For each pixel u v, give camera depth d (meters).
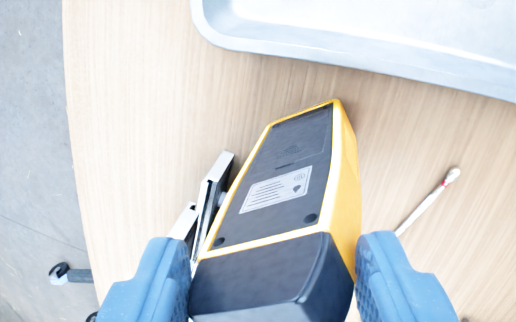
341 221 0.118
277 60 0.205
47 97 1.318
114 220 0.300
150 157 0.258
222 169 0.223
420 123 0.203
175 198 0.271
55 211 1.633
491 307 0.256
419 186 0.222
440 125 0.200
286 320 0.094
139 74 0.228
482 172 0.207
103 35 0.220
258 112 0.223
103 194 0.288
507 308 0.253
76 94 0.247
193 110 0.232
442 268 0.248
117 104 0.243
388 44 0.179
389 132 0.210
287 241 0.111
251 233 0.124
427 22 0.174
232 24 0.185
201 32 0.176
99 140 0.262
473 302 0.257
